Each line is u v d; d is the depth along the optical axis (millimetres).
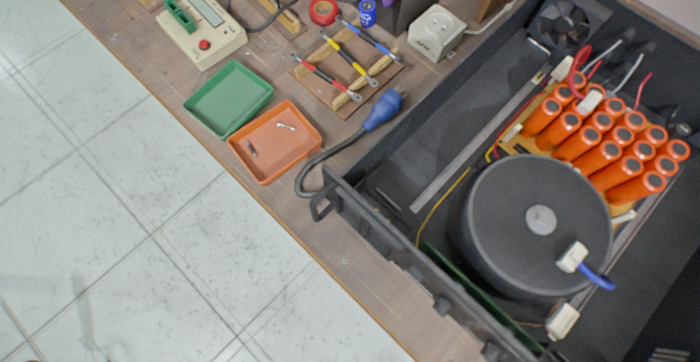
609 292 563
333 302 1313
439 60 705
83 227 1391
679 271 575
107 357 1246
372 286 571
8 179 1451
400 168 626
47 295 1310
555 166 516
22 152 1489
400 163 629
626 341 540
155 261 1353
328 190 490
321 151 645
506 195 501
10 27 1692
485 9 705
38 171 1463
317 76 686
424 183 618
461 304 456
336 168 635
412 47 720
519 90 680
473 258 490
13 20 1705
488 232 484
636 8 689
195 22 688
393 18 740
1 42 1664
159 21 692
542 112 568
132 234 1384
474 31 725
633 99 676
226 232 1391
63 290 1316
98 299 1307
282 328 1282
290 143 646
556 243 483
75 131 1523
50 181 1450
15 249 1362
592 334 543
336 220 605
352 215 561
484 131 650
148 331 1274
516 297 489
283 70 700
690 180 625
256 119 636
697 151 643
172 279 1332
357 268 580
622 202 579
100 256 1356
